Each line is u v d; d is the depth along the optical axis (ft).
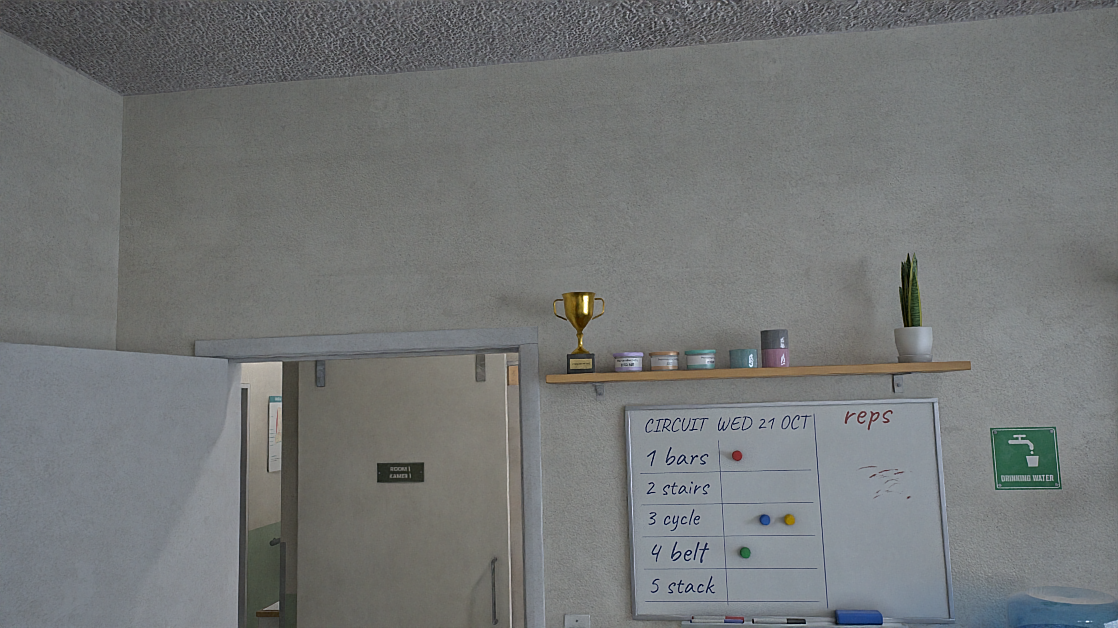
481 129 8.010
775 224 7.506
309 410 12.443
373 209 8.088
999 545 6.963
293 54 7.751
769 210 7.527
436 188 8.016
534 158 7.902
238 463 8.510
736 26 7.426
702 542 7.275
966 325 7.179
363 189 8.125
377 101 8.198
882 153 7.432
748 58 7.698
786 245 7.472
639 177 7.734
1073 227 7.134
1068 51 7.289
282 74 8.201
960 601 6.963
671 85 7.779
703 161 7.661
